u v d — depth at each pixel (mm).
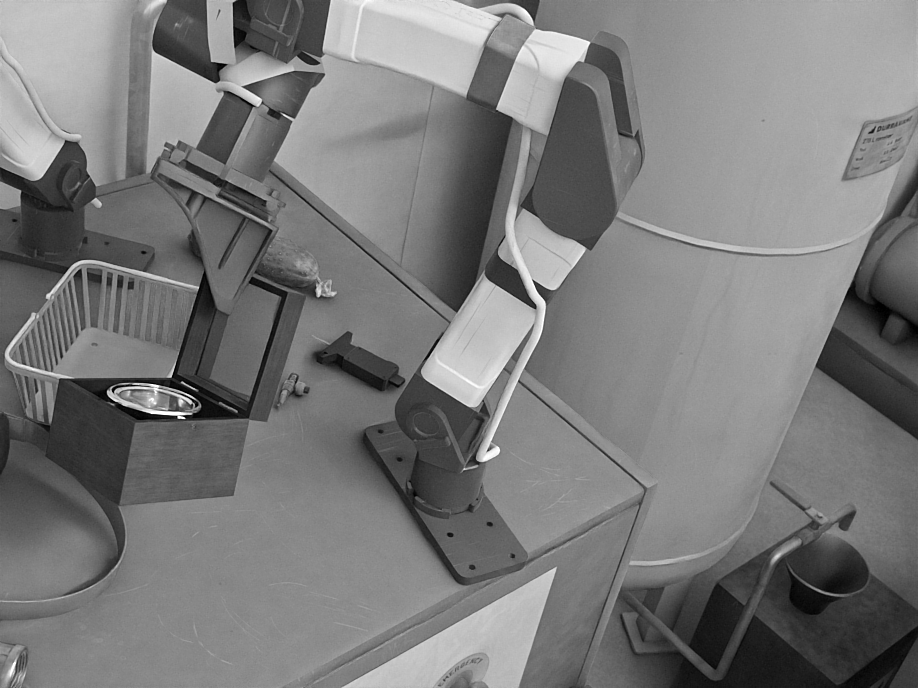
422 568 1194
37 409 1255
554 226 1015
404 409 1176
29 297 1385
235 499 1218
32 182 1321
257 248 1060
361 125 1891
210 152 1054
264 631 1110
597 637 1464
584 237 1012
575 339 1793
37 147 1304
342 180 1930
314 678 1097
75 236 1423
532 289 1057
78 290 1408
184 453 1013
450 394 1150
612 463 1346
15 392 1275
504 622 1279
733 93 1537
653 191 1634
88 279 1423
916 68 1573
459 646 1244
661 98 1569
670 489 1904
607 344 1773
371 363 1375
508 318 1101
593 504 1295
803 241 1671
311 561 1177
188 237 1473
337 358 1381
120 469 984
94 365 1318
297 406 1329
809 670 2142
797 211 1636
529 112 988
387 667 1171
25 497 1176
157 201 1557
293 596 1144
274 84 1050
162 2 1499
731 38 1502
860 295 3186
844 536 2824
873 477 2989
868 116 1579
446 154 2051
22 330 1217
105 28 1526
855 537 2828
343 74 1812
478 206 2178
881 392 3153
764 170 1591
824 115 1554
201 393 1087
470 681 1304
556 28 1665
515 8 1012
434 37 989
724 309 1714
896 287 3099
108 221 1510
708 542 2020
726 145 1574
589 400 1831
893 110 1598
